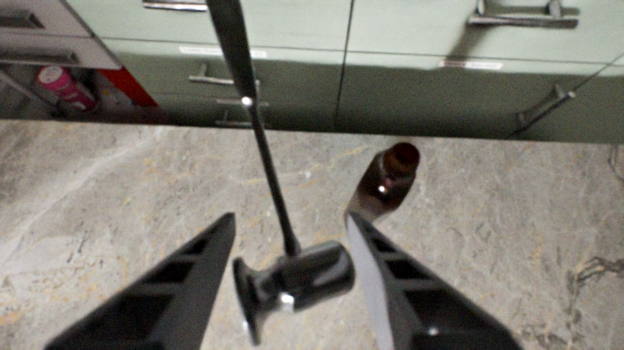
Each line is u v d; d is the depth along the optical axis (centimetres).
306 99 60.0
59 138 35.8
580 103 54.8
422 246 30.4
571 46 42.7
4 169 34.2
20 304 28.4
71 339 5.2
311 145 35.3
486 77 50.0
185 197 32.7
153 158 34.7
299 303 10.1
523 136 67.5
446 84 52.5
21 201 32.6
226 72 53.8
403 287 6.8
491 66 47.5
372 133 71.4
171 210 32.1
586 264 29.6
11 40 66.6
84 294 28.7
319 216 31.7
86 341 5.4
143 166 34.2
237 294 9.2
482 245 30.4
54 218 31.8
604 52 43.3
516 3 37.0
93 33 65.9
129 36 47.3
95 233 31.1
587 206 32.0
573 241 30.5
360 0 38.2
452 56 46.4
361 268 9.3
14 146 35.4
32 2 56.3
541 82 50.2
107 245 30.6
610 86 50.0
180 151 35.0
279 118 68.0
